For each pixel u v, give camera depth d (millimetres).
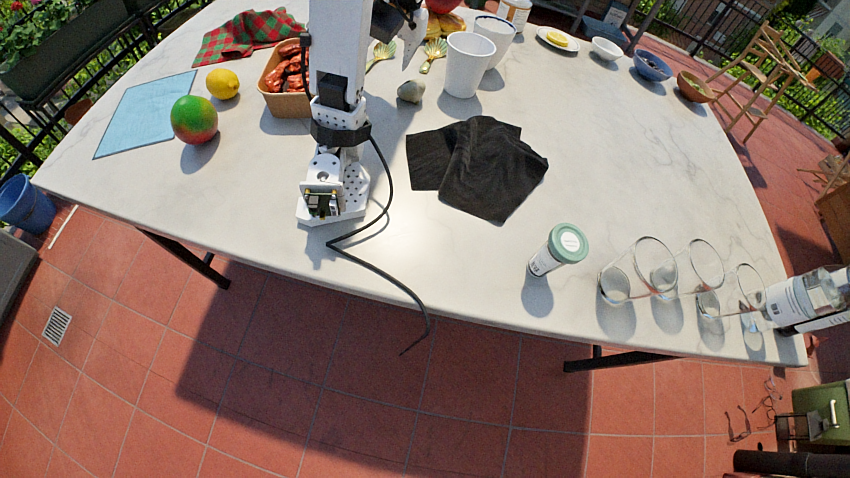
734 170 466
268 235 343
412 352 984
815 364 873
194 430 802
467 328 1030
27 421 692
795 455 489
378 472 789
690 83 571
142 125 431
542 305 315
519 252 347
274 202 366
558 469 786
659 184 419
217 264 1100
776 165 1729
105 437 736
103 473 672
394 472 791
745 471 665
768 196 1502
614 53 610
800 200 1537
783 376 868
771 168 1689
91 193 361
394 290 319
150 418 799
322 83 272
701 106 579
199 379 888
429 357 979
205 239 336
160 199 361
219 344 954
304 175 388
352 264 331
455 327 1031
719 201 414
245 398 874
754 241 374
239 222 350
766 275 340
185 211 354
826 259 1243
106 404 794
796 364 262
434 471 795
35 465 619
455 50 403
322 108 293
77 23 996
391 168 399
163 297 1017
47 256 1047
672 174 435
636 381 925
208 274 921
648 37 2619
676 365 946
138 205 355
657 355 568
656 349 291
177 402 840
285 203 365
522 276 332
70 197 357
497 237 355
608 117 495
